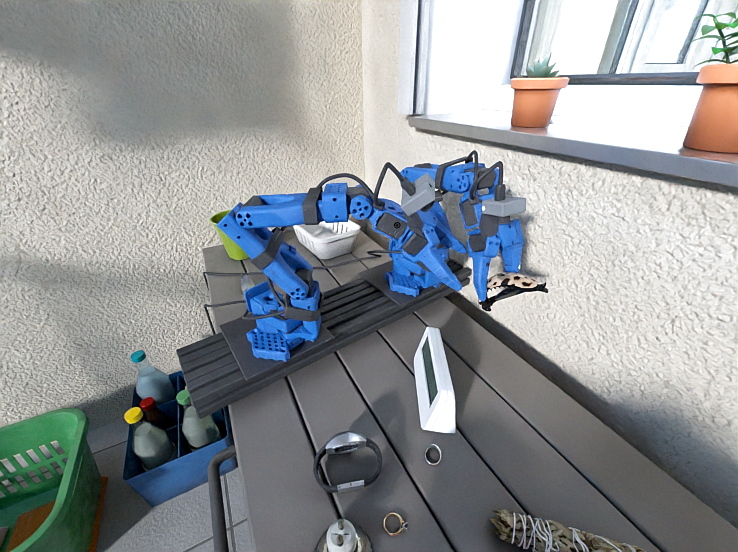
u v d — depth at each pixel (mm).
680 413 436
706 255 372
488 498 366
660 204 398
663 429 460
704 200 362
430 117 712
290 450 416
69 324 884
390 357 553
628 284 453
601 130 508
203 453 842
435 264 391
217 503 389
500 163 362
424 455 405
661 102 512
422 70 698
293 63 848
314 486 379
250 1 752
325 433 436
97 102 710
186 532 810
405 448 417
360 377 517
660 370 444
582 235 493
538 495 368
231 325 560
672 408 443
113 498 878
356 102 969
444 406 404
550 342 594
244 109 844
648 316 441
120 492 891
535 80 501
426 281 595
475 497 367
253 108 852
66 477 697
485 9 714
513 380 508
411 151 825
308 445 422
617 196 438
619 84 589
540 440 423
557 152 460
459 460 403
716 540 330
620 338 481
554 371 602
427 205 355
